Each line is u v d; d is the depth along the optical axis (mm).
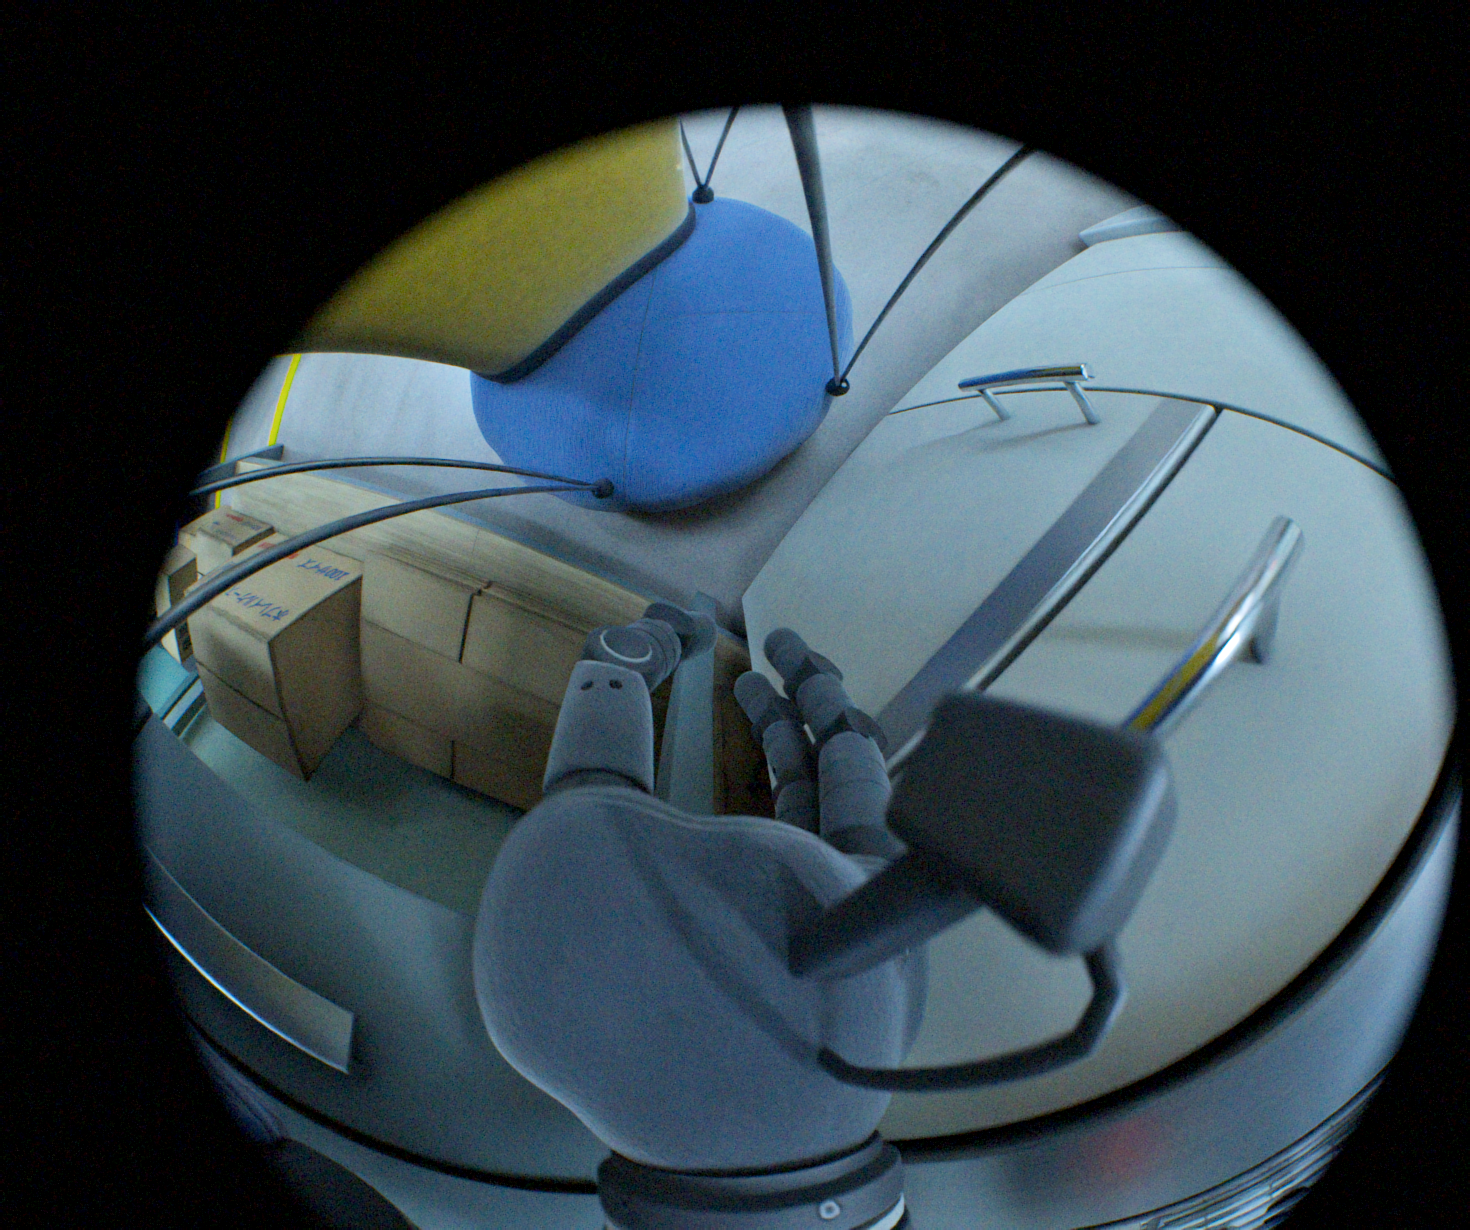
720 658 581
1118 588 103
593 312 161
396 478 279
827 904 61
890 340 336
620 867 52
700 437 330
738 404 306
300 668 188
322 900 64
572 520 489
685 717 355
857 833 102
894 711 195
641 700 100
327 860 74
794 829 77
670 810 69
